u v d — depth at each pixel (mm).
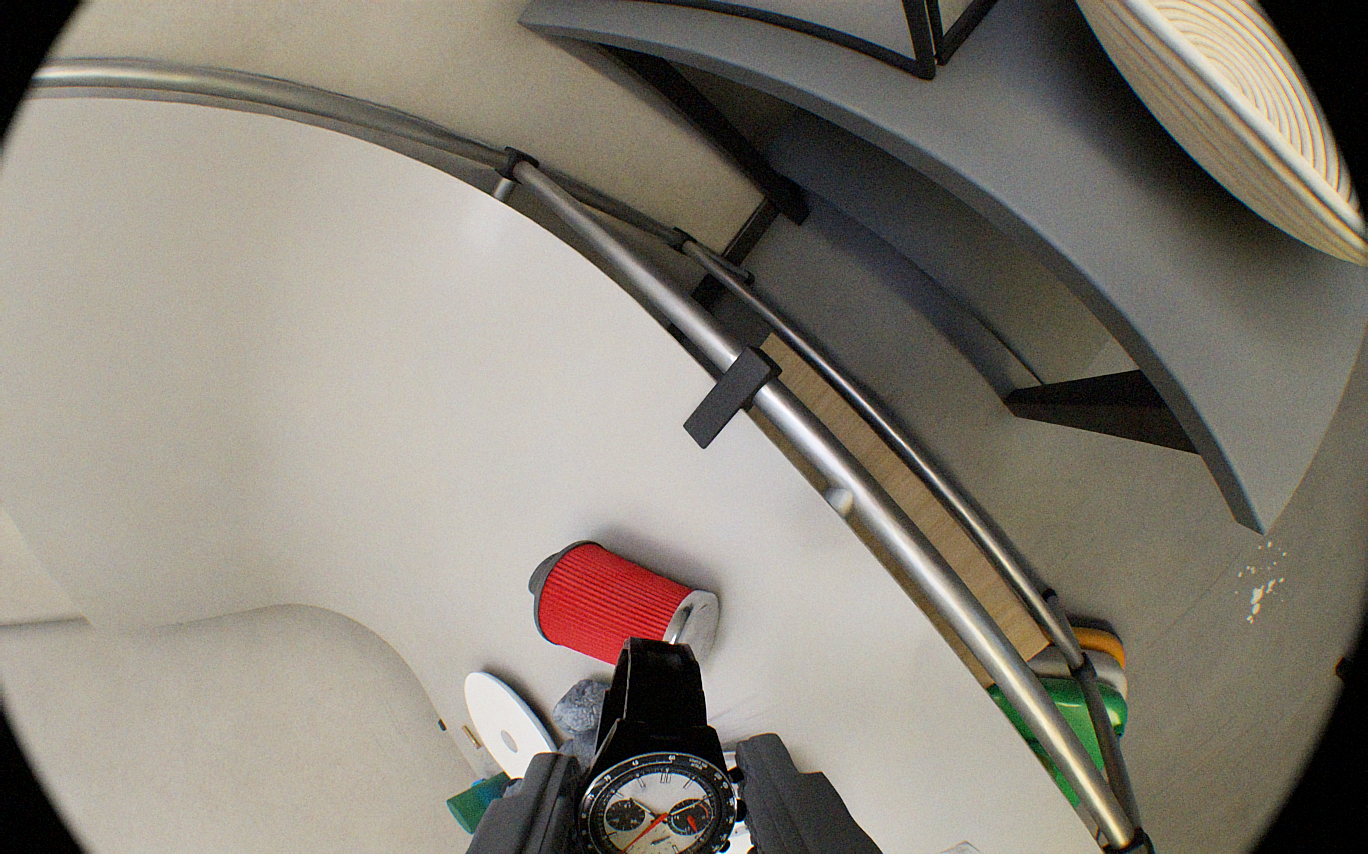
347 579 639
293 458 449
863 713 233
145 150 112
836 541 247
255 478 425
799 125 657
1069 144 101
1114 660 427
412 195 320
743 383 276
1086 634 506
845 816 51
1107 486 550
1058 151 105
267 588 566
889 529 233
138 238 151
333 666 682
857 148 603
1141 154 79
